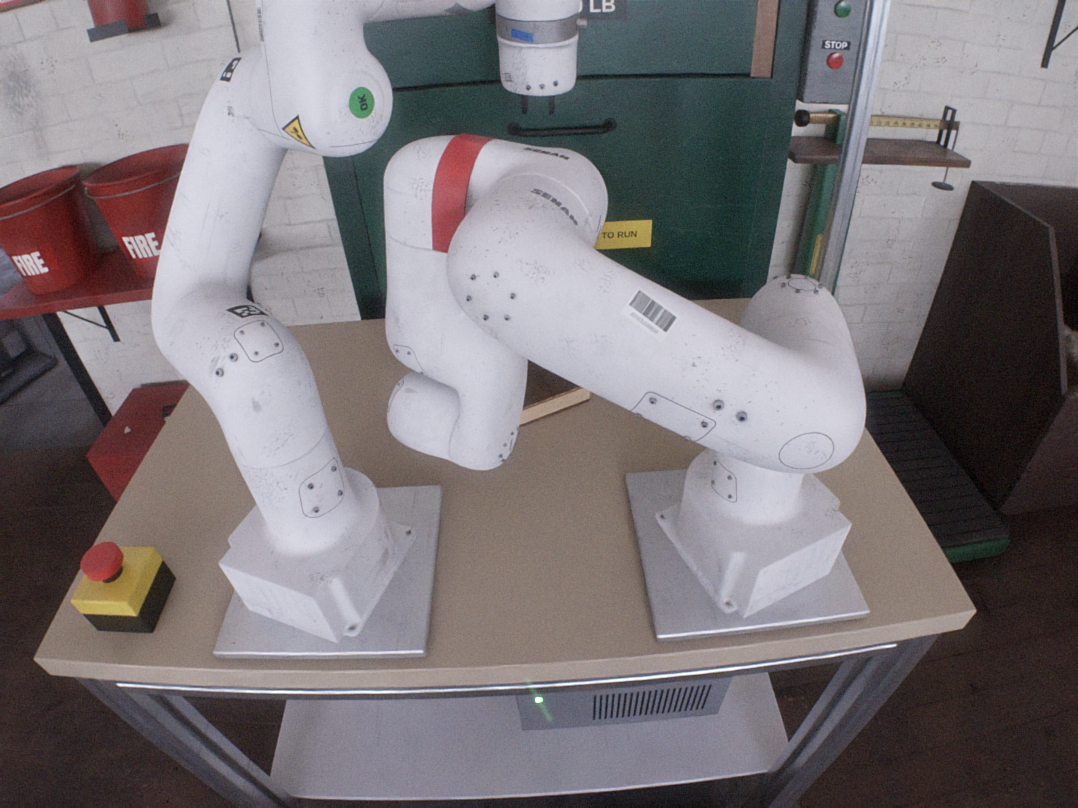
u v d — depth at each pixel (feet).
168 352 1.414
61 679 4.192
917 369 6.414
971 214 5.249
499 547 1.974
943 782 3.460
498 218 1.047
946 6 4.190
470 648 1.689
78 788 3.523
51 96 4.138
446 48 2.746
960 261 5.503
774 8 2.698
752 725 3.237
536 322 1.055
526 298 1.036
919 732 3.760
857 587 1.740
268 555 1.622
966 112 4.765
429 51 2.748
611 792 3.634
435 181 1.298
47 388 7.526
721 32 2.764
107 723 3.938
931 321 6.084
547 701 3.040
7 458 6.365
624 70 2.866
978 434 5.434
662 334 1.024
